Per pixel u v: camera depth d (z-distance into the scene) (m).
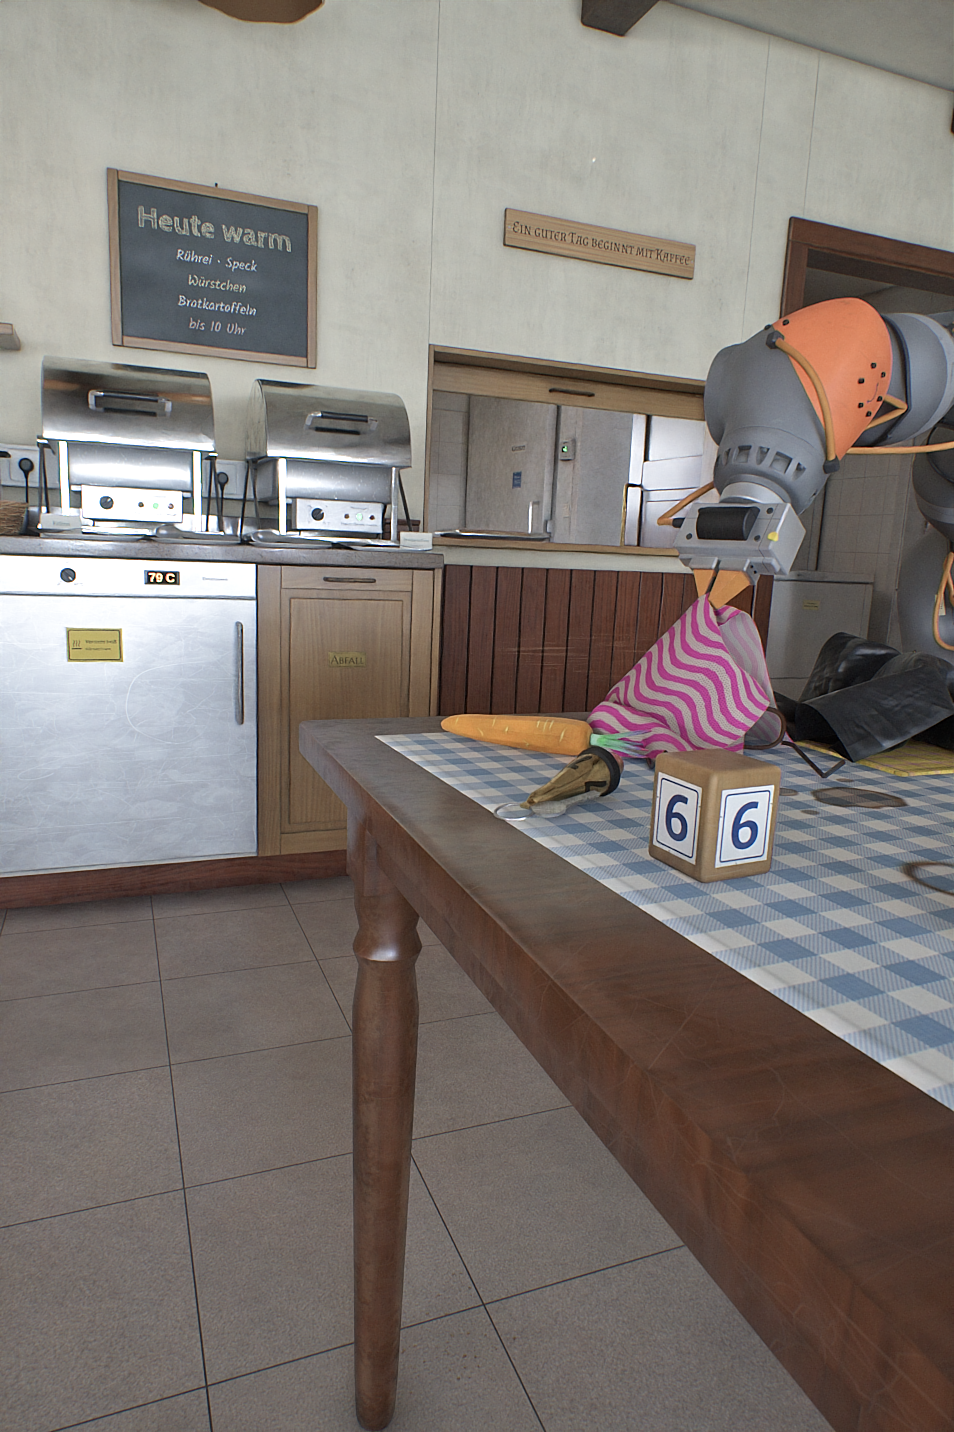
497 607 3.126
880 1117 0.285
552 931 0.413
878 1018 0.347
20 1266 1.147
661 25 2.969
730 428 0.841
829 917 0.443
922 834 0.588
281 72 2.581
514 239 2.903
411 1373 1.024
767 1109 0.286
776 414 0.808
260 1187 1.306
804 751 0.829
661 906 0.448
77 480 2.178
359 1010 0.861
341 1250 1.196
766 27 3.079
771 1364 1.056
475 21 2.751
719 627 0.828
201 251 2.582
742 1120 0.280
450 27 2.727
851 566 6.263
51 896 2.249
